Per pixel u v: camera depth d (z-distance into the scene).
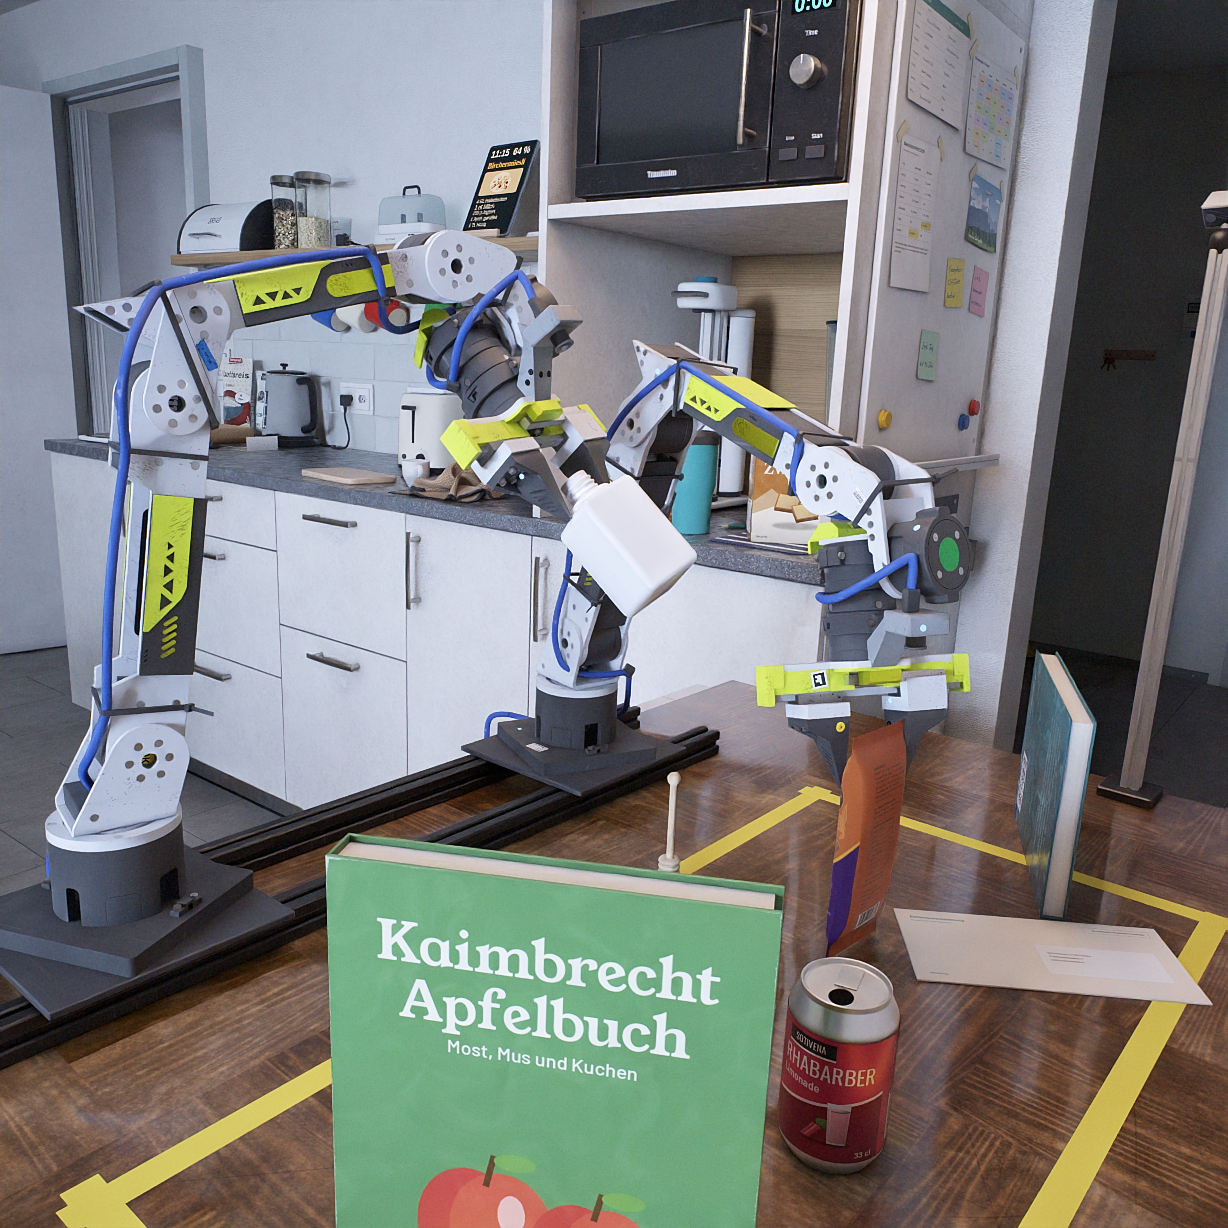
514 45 2.543
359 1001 0.473
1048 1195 0.622
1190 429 1.130
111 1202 0.587
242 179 3.279
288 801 2.580
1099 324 4.387
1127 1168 0.646
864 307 1.522
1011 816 1.163
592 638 1.135
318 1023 0.752
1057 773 0.929
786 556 1.629
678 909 0.434
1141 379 4.325
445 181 2.755
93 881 0.761
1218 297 1.091
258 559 2.487
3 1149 0.622
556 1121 0.469
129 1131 0.641
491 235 2.461
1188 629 4.372
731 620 1.696
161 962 0.754
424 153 2.785
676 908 0.434
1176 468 1.141
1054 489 4.606
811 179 1.527
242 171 3.272
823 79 1.484
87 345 4.037
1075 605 4.633
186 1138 0.637
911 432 1.710
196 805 2.787
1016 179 1.899
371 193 2.934
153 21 3.428
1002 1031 0.777
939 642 2.034
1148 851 1.090
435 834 0.989
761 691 0.837
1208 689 4.282
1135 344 4.317
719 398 0.917
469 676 2.102
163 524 0.743
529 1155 0.476
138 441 0.726
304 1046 0.726
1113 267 4.319
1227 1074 0.739
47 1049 0.712
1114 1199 0.621
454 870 0.450
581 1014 0.454
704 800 1.170
